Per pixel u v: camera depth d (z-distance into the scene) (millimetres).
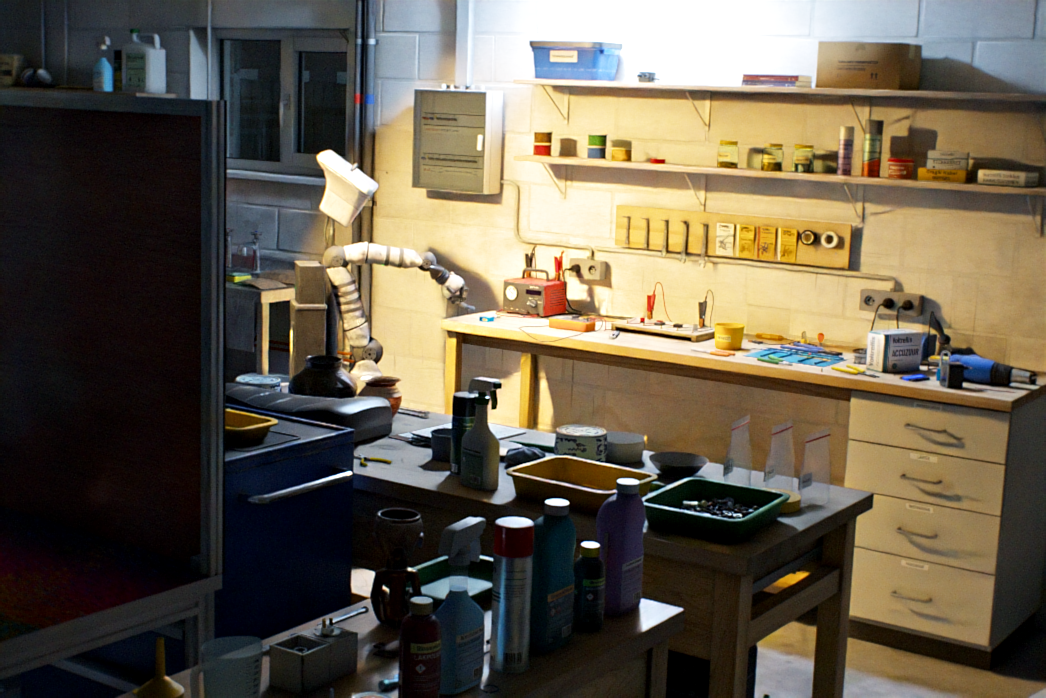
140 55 7217
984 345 5271
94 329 3041
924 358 5209
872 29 5365
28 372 3185
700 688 3318
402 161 6614
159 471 2971
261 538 3404
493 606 2457
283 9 6896
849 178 5245
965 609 4817
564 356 5616
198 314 2854
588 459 3786
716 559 3163
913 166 5340
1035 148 5097
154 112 2820
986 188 4984
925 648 4971
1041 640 5162
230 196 7219
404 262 5665
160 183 2876
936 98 5267
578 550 3392
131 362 2985
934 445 4811
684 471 3739
